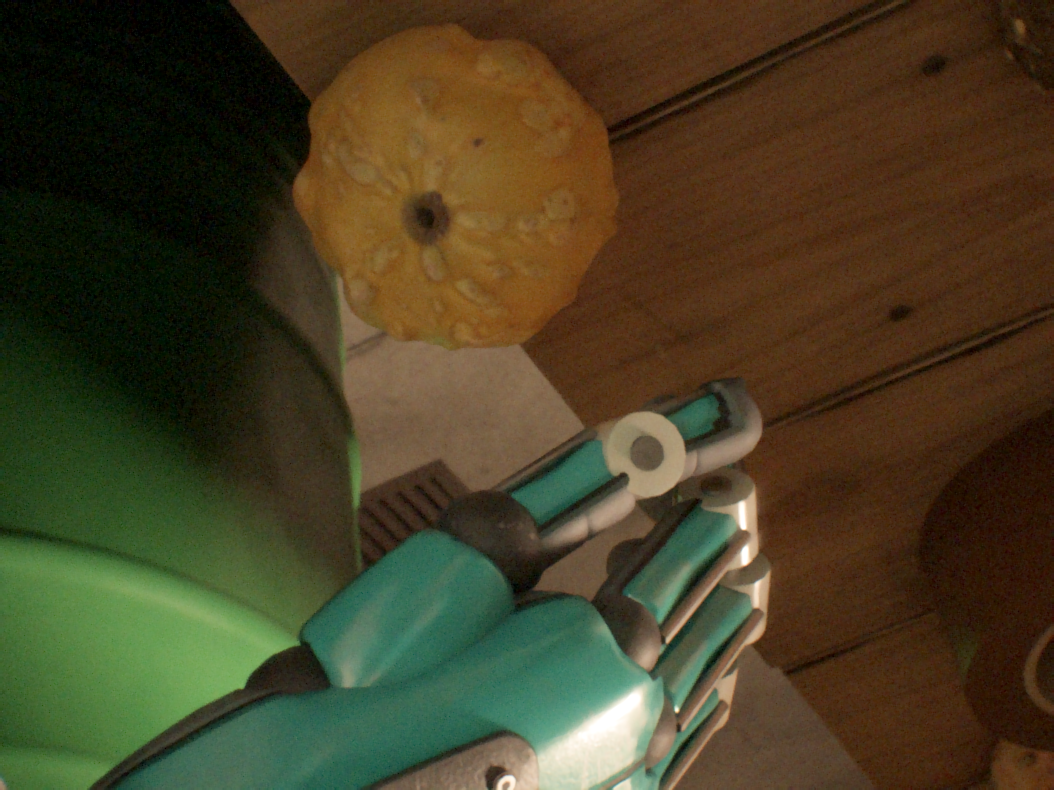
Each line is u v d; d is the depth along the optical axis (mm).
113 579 929
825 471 500
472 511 219
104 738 869
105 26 1243
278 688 207
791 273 440
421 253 327
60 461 968
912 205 428
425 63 327
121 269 1094
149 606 938
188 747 199
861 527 522
